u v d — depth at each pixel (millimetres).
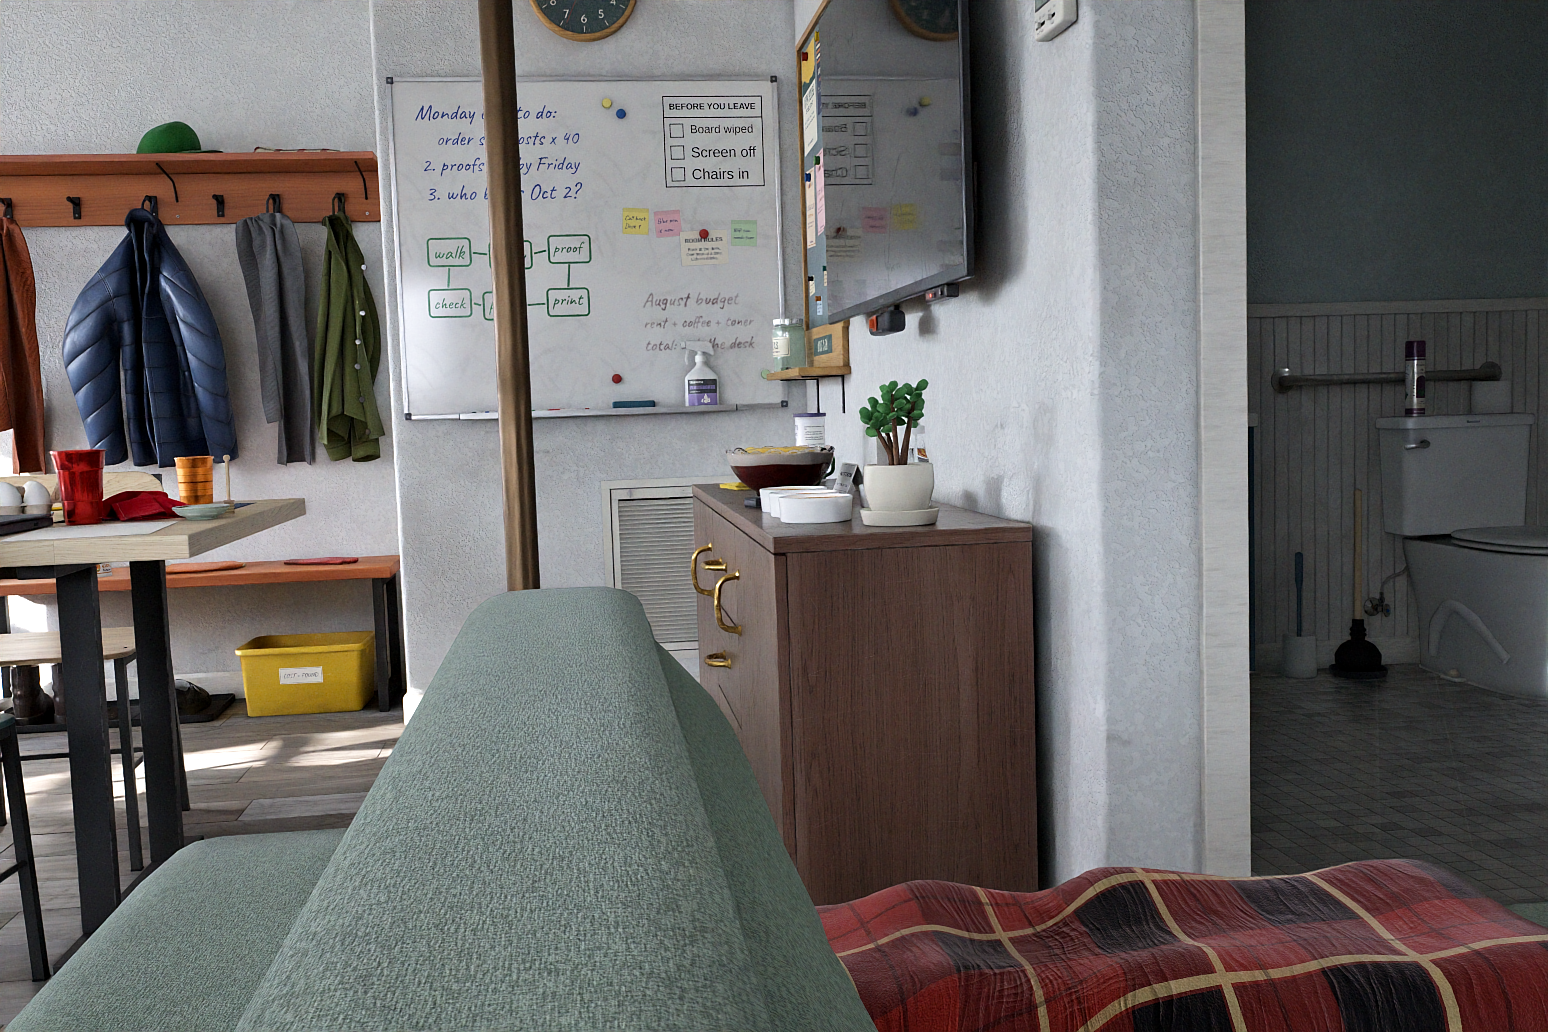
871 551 2068
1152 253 1915
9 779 2317
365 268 4596
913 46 2450
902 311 2726
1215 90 1891
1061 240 2014
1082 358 1952
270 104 4614
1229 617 1951
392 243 4140
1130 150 1900
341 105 4644
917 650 2089
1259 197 4481
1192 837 1987
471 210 4149
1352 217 4528
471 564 4241
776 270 4282
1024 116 2153
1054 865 2170
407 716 4240
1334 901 820
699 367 4218
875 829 2101
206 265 4626
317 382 4581
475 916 203
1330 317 4544
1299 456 4566
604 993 175
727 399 4292
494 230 925
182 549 2208
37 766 3875
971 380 2508
